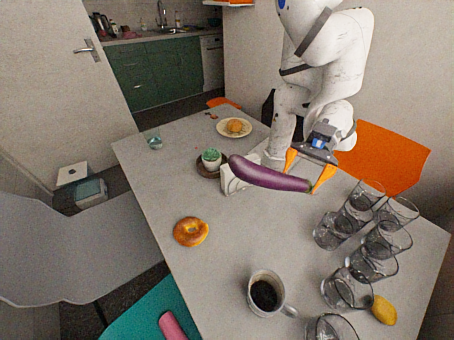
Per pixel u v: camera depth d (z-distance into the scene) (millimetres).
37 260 645
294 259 506
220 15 3123
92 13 2082
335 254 516
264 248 527
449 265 621
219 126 982
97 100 1418
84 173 1304
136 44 2148
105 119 1526
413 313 421
